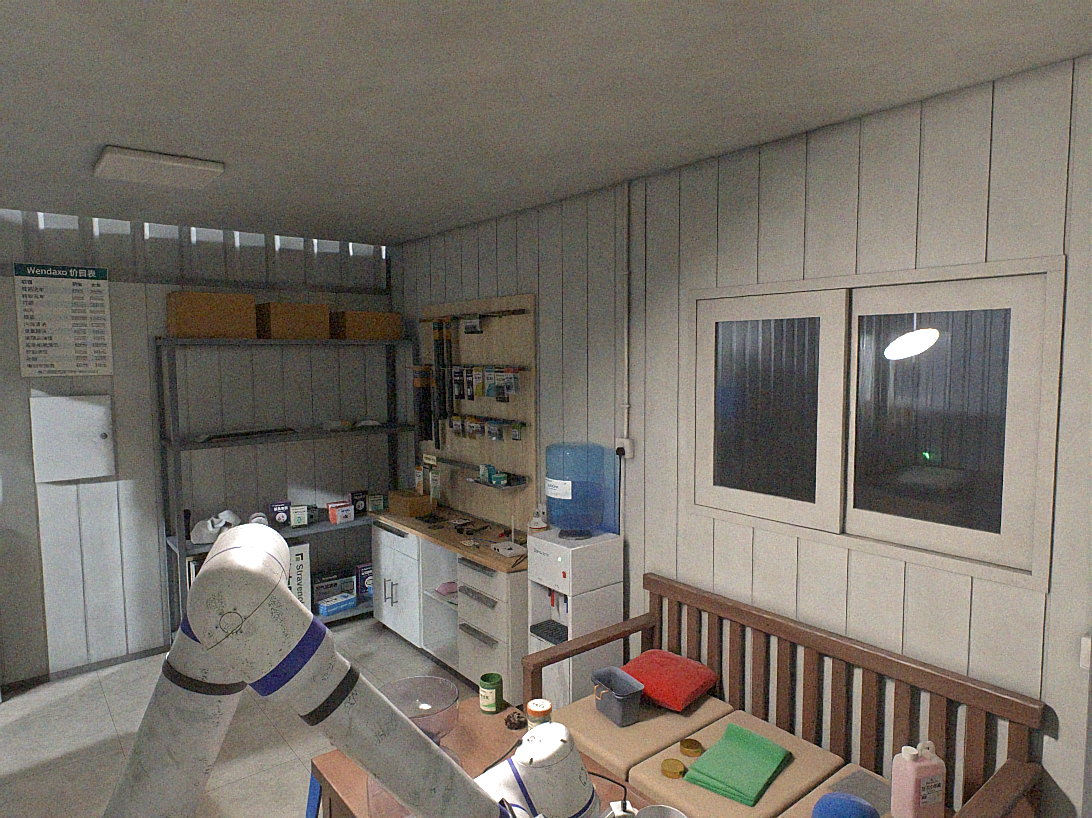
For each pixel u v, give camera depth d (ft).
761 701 8.628
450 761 3.244
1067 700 6.216
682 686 8.711
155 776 3.107
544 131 7.768
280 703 11.577
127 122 7.359
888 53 5.789
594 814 3.860
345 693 2.955
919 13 5.103
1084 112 5.883
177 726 3.119
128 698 11.786
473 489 13.732
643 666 9.186
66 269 12.218
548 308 11.665
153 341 13.152
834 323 7.730
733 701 8.965
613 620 10.239
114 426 12.843
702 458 9.289
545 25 5.245
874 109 7.138
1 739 10.556
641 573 10.305
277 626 2.820
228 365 14.018
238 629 2.743
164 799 3.123
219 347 13.904
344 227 13.594
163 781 3.114
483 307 13.090
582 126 7.606
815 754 7.712
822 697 8.104
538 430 12.070
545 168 9.336
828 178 7.689
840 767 7.568
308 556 14.166
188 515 13.173
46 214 12.221
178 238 13.550
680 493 9.625
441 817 3.126
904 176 7.057
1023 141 6.237
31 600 12.194
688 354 9.359
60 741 10.489
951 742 7.010
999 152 6.389
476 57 5.805
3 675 12.017
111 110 6.994
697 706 8.772
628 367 10.274
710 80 6.338
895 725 7.326
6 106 6.859
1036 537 6.320
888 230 7.212
